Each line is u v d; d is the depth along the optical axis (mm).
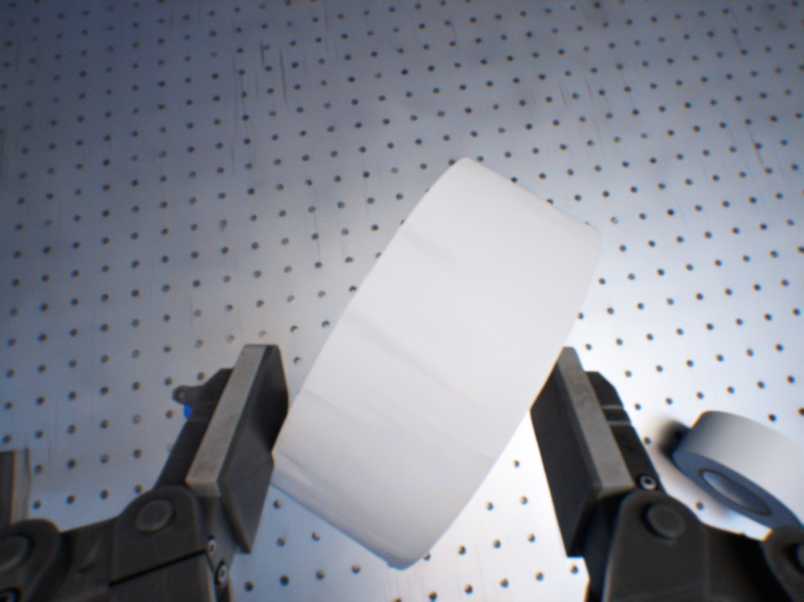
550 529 349
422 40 469
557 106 448
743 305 394
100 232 415
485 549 346
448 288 93
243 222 417
